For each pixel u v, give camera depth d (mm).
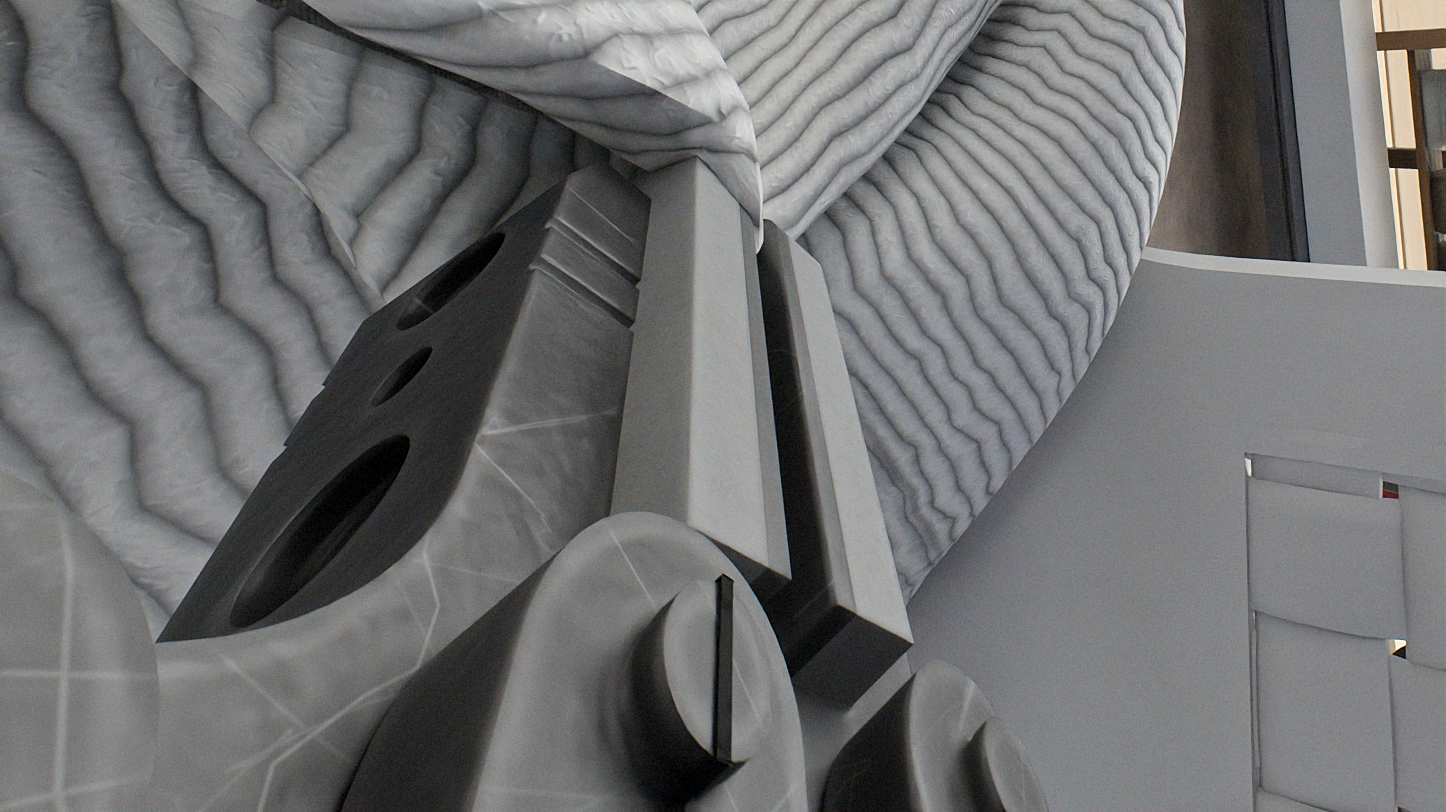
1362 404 125
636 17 53
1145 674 131
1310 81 1230
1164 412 135
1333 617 123
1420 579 120
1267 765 124
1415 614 120
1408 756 118
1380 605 122
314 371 66
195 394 60
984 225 97
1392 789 118
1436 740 117
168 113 58
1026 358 102
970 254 96
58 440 54
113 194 56
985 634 132
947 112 111
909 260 92
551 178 56
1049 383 108
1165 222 1108
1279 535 127
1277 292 130
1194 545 131
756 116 81
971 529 134
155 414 58
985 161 102
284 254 64
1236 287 132
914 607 127
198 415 60
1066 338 106
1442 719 117
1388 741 119
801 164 79
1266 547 128
